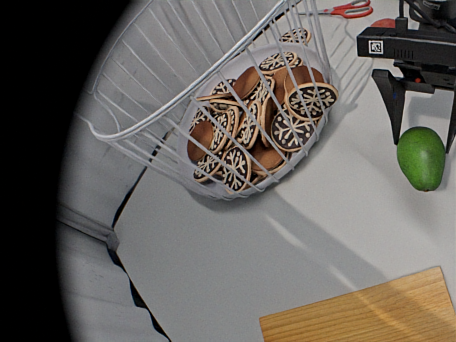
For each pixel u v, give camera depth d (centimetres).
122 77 40.2
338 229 55.8
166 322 50.3
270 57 60.2
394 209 56.8
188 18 47.9
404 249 55.1
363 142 60.1
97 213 49.4
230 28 59.6
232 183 53.1
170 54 49.7
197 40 54.3
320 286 53.3
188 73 57.8
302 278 53.6
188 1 44.7
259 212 56.4
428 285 51.9
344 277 53.8
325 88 48.9
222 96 55.1
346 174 58.4
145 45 42.2
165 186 57.8
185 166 55.2
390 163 59.0
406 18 30.2
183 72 56.4
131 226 55.3
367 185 57.9
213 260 53.9
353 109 62.0
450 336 49.9
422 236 55.7
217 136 55.3
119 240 54.3
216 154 56.0
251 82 59.1
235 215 56.2
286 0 29.8
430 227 56.1
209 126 55.9
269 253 54.5
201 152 55.7
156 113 25.3
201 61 59.0
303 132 56.0
